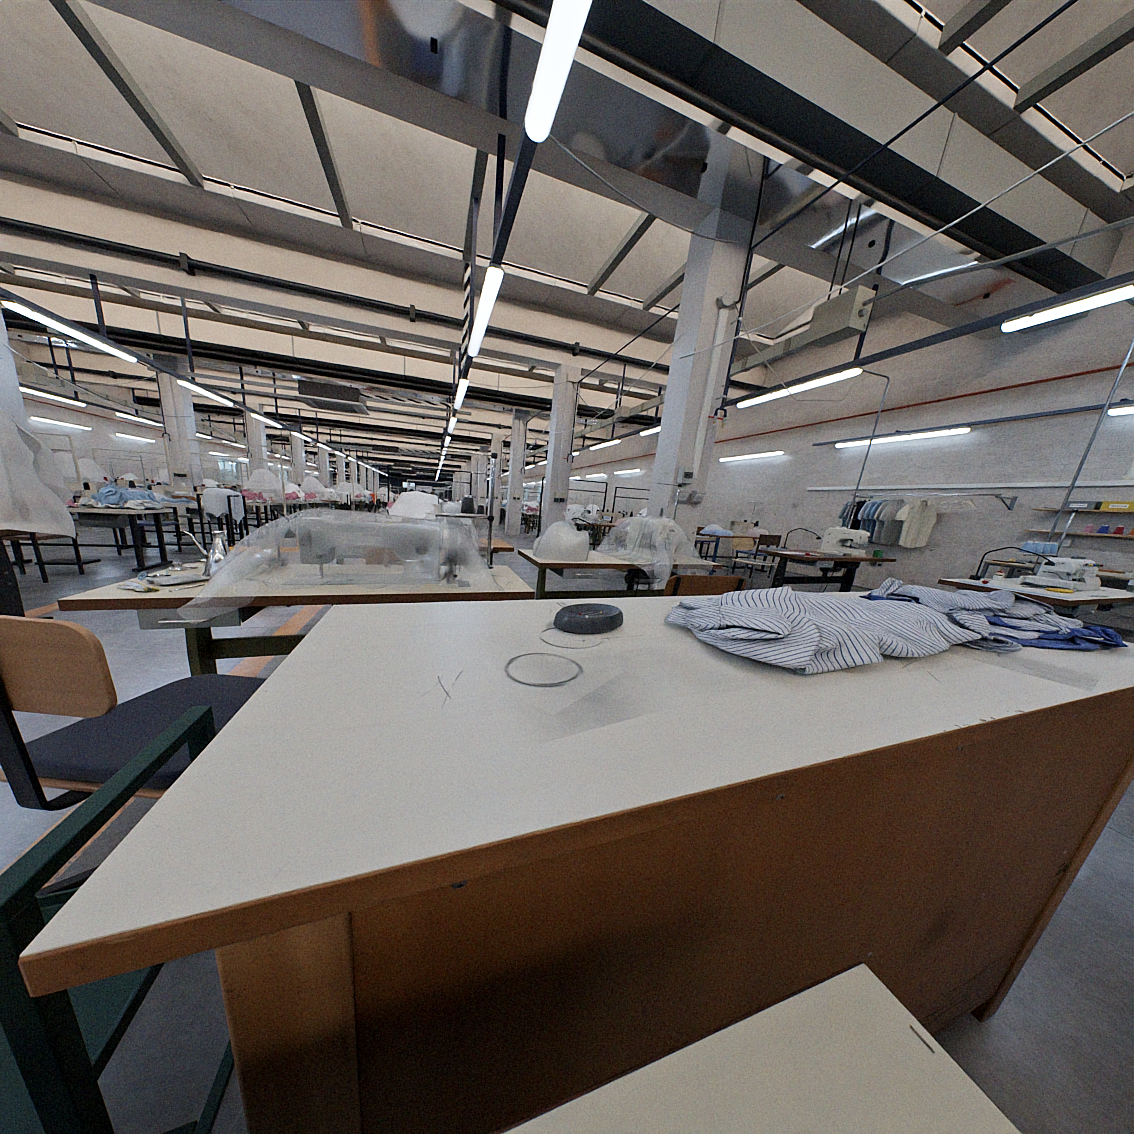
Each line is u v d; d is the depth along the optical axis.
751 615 0.461
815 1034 0.154
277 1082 0.193
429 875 0.170
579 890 0.235
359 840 0.174
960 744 0.316
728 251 2.785
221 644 1.380
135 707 0.862
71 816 0.302
